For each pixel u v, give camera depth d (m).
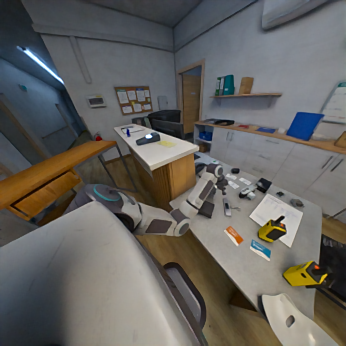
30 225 0.550
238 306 0.547
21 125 2.165
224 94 1.734
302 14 0.848
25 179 0.617
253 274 0.352
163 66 2.463
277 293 0.297
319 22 0.805
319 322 0.533
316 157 0.993
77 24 1.362
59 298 0.053
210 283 0.787
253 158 1.601
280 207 0.567
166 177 0.634
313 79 0.993
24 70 2.775
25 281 0.059
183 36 2.053
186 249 1.018
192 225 0.540
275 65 1.208
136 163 1.550
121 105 2.336
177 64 2.535
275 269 0.352
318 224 0.460
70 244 0.082
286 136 1.197
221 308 0.659
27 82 2.751
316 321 0.537
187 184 0.722
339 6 0.724
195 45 1.949
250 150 1.592
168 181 0.657
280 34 1.032
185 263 0.920
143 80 2.364
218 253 0.424
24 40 1.741
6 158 1.472
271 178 1.484
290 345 0.207
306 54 0.950
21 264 0.067
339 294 0.406
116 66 1.947
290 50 1.033
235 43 1.437
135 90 2.359
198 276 0.833
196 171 0.886
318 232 0.430
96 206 0.117
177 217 0.397
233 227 0.511
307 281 0.252
